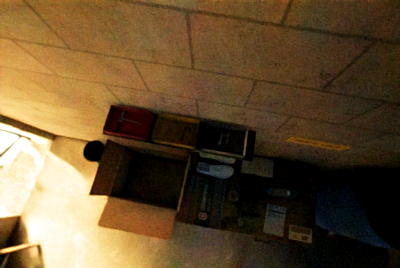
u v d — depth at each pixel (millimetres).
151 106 994
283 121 878
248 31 444
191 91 767
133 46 568
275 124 927
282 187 1532
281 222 1457
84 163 2420
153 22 469
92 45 598
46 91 1056
